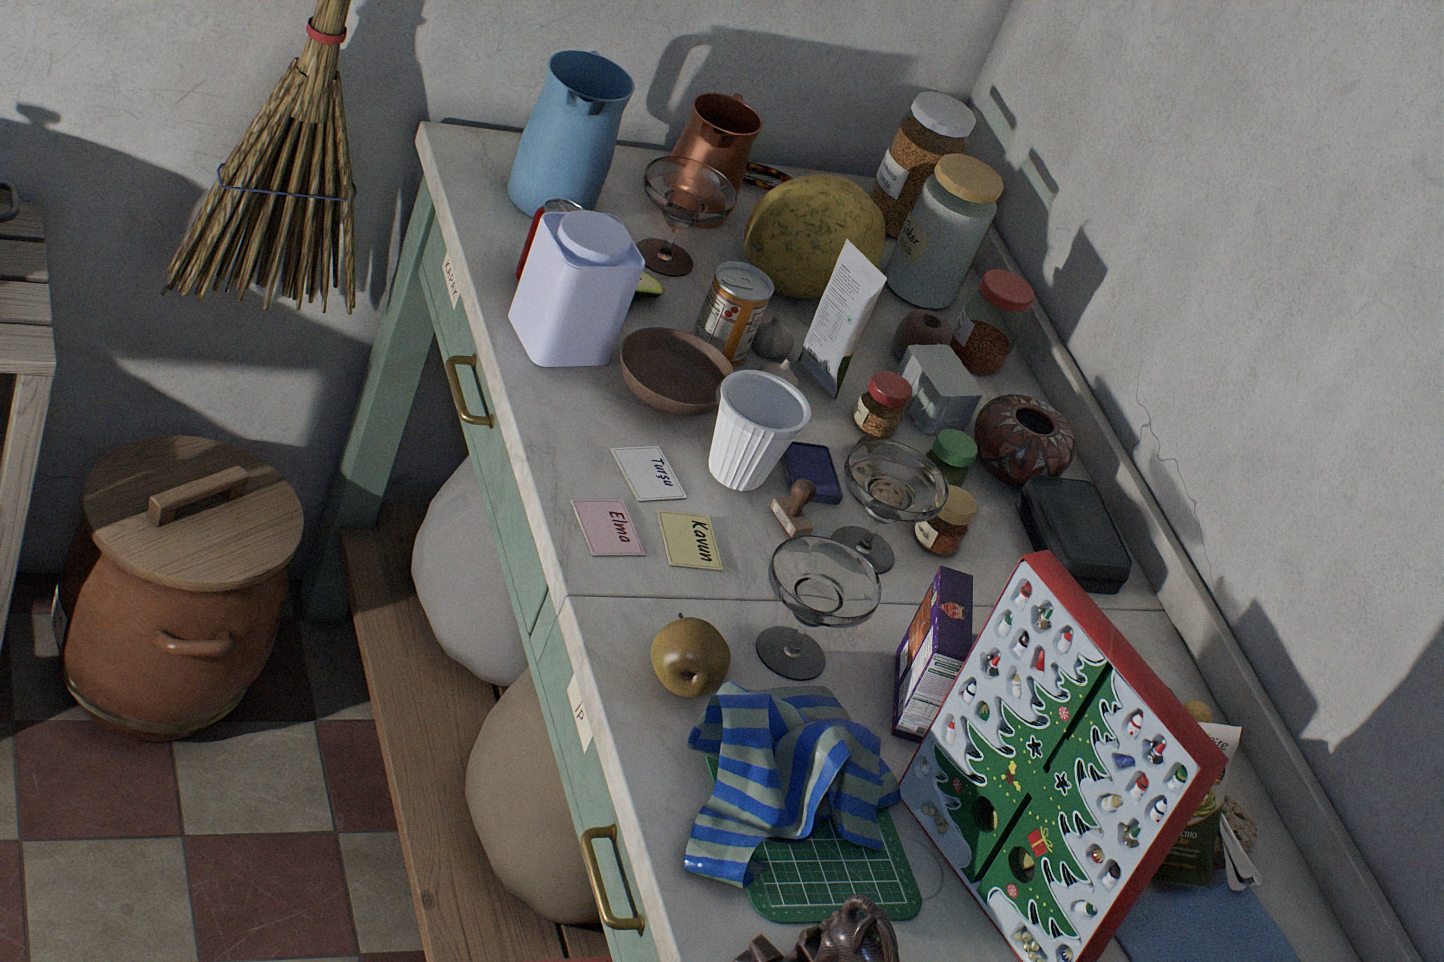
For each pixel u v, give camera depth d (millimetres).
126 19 2677
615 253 2518
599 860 2237
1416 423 2309
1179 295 2693
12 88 2688
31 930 2752
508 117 2945
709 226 2918
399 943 2931
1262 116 2573
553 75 2703
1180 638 2608
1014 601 2082
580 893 2742
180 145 2814
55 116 2731
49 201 2807
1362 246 2403
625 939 2163
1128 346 2781
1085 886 2055
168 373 3041
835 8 2999
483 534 3001
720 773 2127
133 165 2811
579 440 2492
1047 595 2043
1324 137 2472
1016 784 2106
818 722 2141
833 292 2672
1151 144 2767
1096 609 2039
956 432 2649
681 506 2467
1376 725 2331
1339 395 2420
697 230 2911
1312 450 2453
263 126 2746
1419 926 2254
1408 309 2332
